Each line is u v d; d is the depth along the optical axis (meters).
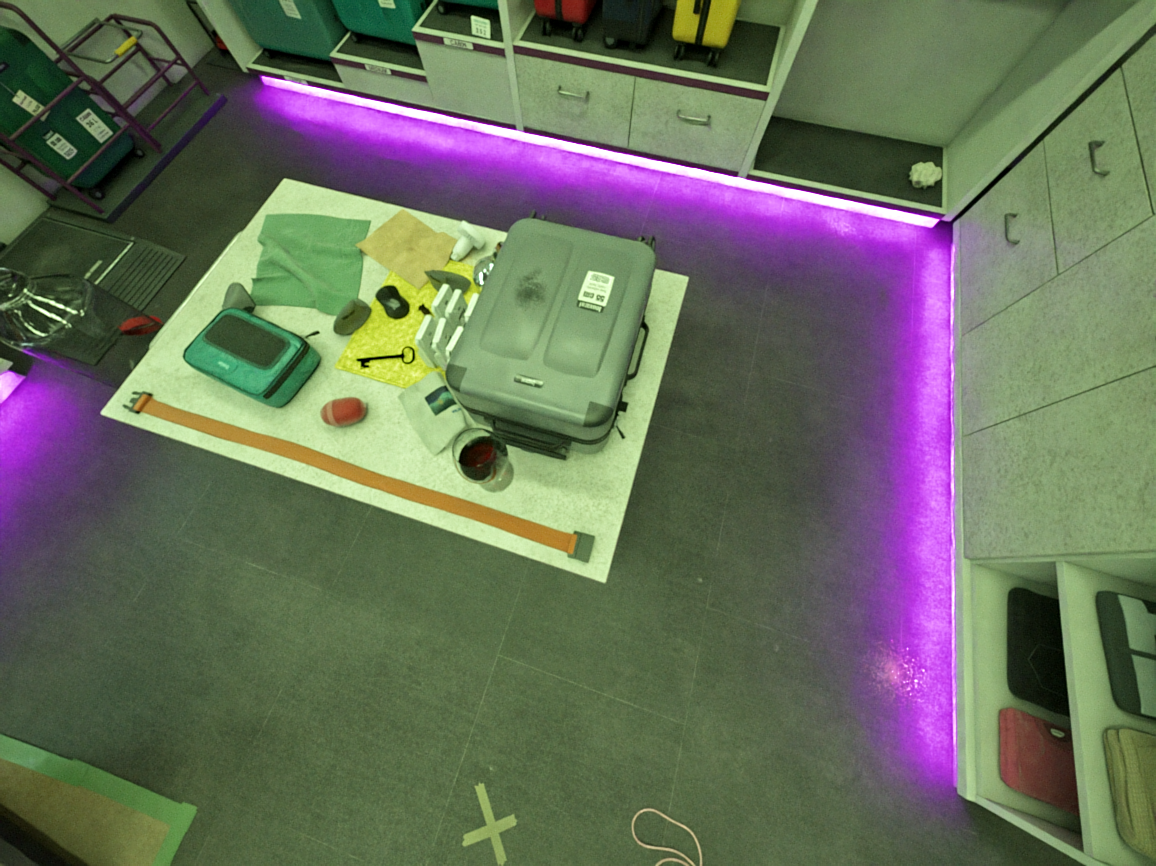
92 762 1.234
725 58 1.659
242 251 1.204
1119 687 0.925
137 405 1.018
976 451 1.357
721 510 1.479
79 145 1.856
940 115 1.852
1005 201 1.553
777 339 1.729
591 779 1.207
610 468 0.964
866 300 1.794
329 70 2.178
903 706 1.265
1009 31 1.569
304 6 1.905
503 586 1.395
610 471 0.961
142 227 1.977
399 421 1.010
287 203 1.270
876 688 1.282
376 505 0.938
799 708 1.265
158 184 2.076
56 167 1.819
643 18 1.553
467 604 1.376
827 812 1.176
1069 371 1.140
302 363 1.008
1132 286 1.049
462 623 1.356
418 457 0.977
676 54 1.633
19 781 1.219
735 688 1.284
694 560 1.419
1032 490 1.144
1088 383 1.083
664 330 1.097
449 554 1.433
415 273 1.152
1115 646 0.952
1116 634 0.959
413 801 1.193
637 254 0.914
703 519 1.468
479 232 1.223
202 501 1.507
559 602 1.376
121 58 2.119
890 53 1.719
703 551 1.430
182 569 1.424
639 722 1.255
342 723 1.261
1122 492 0.946
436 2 1.850
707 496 1.497
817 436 1.575
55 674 1.316
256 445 0.988
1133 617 0.965
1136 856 0.842
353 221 1.240
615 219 1.972
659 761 1.221
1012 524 1.171
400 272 1.154
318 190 1.288
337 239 1.216
